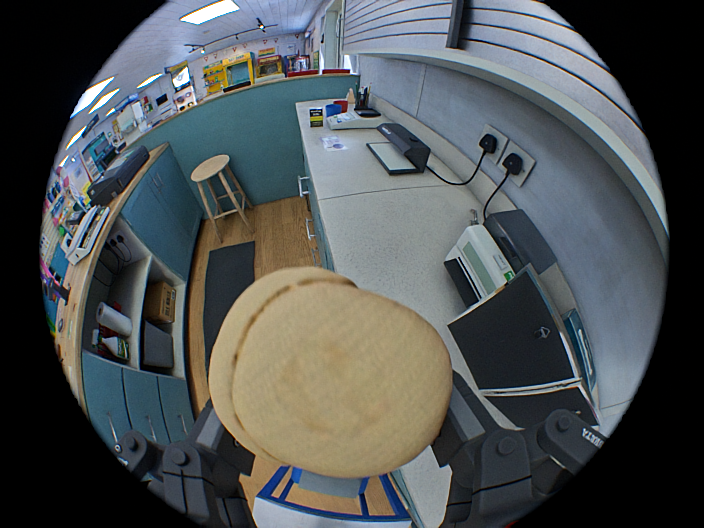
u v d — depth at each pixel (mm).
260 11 928
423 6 141
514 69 104
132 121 558
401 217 428
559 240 271
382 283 336
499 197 418
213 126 964
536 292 129
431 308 312
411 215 434
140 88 1450
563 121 151
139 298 604
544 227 309
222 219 1599
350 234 392
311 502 426
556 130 193
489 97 324
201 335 1001
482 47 136
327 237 387
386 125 543
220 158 1075
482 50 141
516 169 325
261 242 1468
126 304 560
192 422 554
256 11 886
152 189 745
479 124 404
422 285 336
